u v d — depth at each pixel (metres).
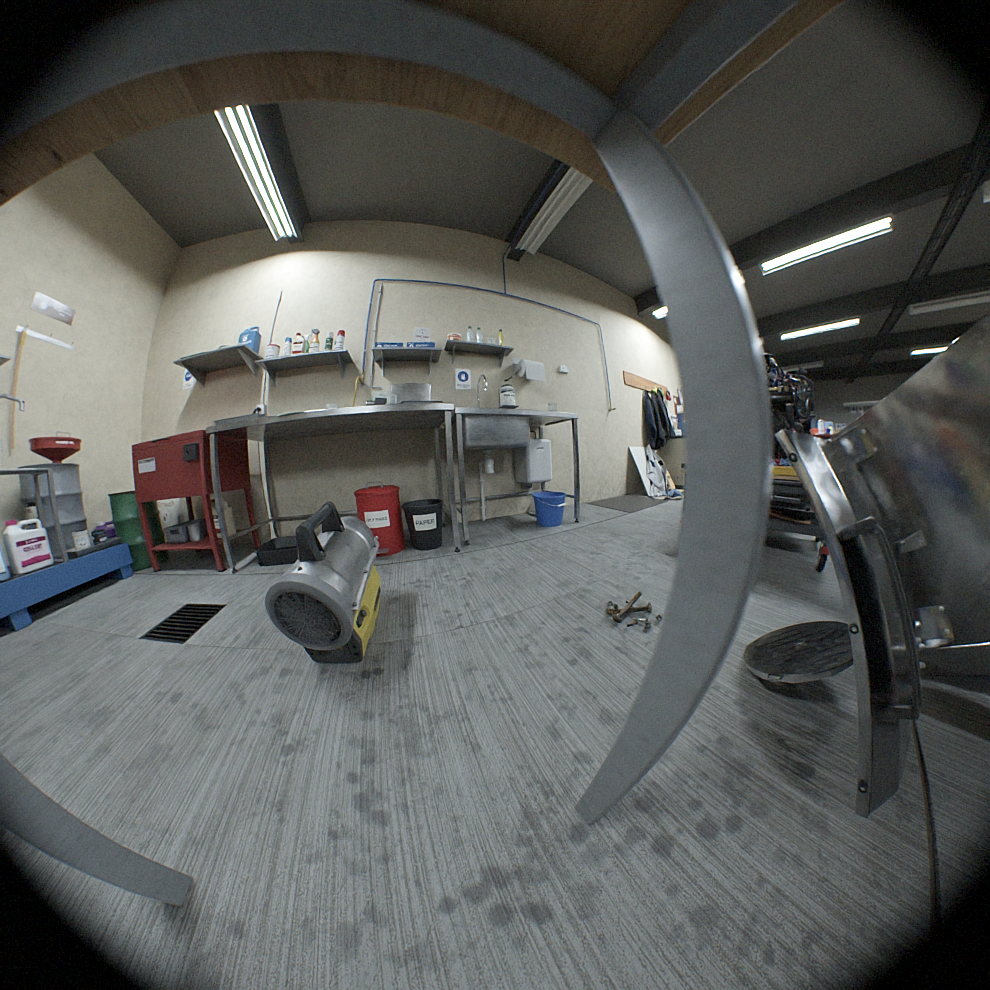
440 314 1.788
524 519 2.045
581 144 0.075
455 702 0.384
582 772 0.204
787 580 0.500
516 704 0.380
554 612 0.734
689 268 0.061
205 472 0.679
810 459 0.153
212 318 0.823
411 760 0.228
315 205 0.880
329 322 1.388
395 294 1.590
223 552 0.968
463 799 0.167
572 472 2.505
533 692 0.411
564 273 2.314
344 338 1.358
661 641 0.098
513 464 2.205
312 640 0.384
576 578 0.958
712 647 0.069
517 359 2.135
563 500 1.773
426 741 0.276
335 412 0.992
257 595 0.641
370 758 0.212
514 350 2.119
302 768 0.141
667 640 0.094
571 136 0.068
